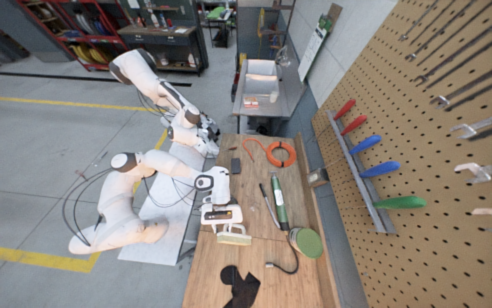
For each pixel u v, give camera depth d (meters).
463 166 0.195
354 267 0.414
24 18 2.969
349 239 0.417
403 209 0.287
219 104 2.673
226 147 0.949
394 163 0.287
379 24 0.408
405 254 0.276
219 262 0.582
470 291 0.197
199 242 0.624
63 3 2.712
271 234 0.643
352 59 0.506
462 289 0.204
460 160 0.217
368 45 0.415
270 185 0.787
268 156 0.872
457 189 0.218
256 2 2.408
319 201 0.631
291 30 1.430
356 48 0.491
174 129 0.520
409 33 0.307
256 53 3.146
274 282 0.546
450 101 0.234
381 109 0.355
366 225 0.366
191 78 3.280
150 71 0.525
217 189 0.522
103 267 1.230
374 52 0.392
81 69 3.542
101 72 3.448
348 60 0.526
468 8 0.209
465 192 0.209
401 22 0.326
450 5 0.245
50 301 1.105
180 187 0.924
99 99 2.759
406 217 0.280
